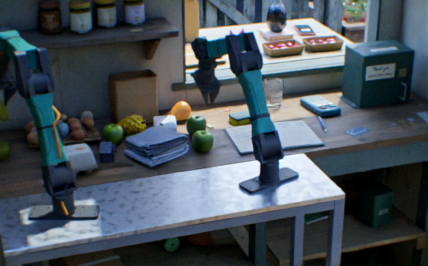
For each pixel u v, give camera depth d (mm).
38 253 2164
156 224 2258
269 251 3051
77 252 2203
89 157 2574
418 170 3355
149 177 2526
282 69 3238
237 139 2833
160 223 2263
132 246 3052
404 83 3147
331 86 3334
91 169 2598
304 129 2913
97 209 2316
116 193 2428
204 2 8046
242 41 2515
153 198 2399
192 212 2321
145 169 2636
